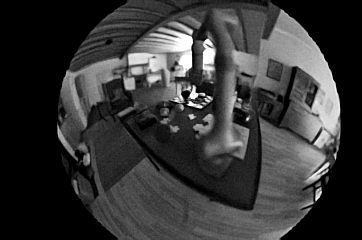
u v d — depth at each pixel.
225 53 0.125
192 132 0.404
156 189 0.647
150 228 0.251
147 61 4.344
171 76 6.037
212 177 0.232
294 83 1.062
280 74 1.368
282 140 1.328
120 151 0.918
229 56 0.126
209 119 0.499
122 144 1.033
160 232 0.243
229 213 0.469
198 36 0.242
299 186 0.400
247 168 0.253
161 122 0.446
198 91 2.206
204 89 1.992
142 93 3.420
